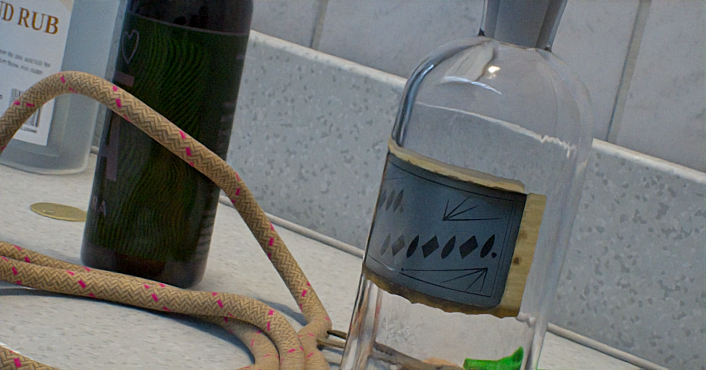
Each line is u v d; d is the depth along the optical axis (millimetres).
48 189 1070
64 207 1030
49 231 977
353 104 1075
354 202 1076
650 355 964
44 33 1085
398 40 1086
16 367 723
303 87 1097
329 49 1116
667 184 957
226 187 901
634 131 995
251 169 1121
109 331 828
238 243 1040
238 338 859
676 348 955
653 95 988
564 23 1020
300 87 1098
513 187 656
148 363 795
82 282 865
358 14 1103
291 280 915
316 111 1091
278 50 1108
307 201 1096
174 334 844
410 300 668
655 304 962
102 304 866
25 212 1006
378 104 1065
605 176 978
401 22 1084
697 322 948
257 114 1118
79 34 1144
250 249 1033
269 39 1115
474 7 1054
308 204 1096
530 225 661
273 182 1111
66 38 1085
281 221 1103
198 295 860
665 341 959
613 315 976
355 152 1075
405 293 668
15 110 924
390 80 1061
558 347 968
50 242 956
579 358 956
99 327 830
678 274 954
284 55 1105
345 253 1072
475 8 1054
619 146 988
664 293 959
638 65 994
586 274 986
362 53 1101
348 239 1079
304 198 1097
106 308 861
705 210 945
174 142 878
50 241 958
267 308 837
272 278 980
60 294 868
